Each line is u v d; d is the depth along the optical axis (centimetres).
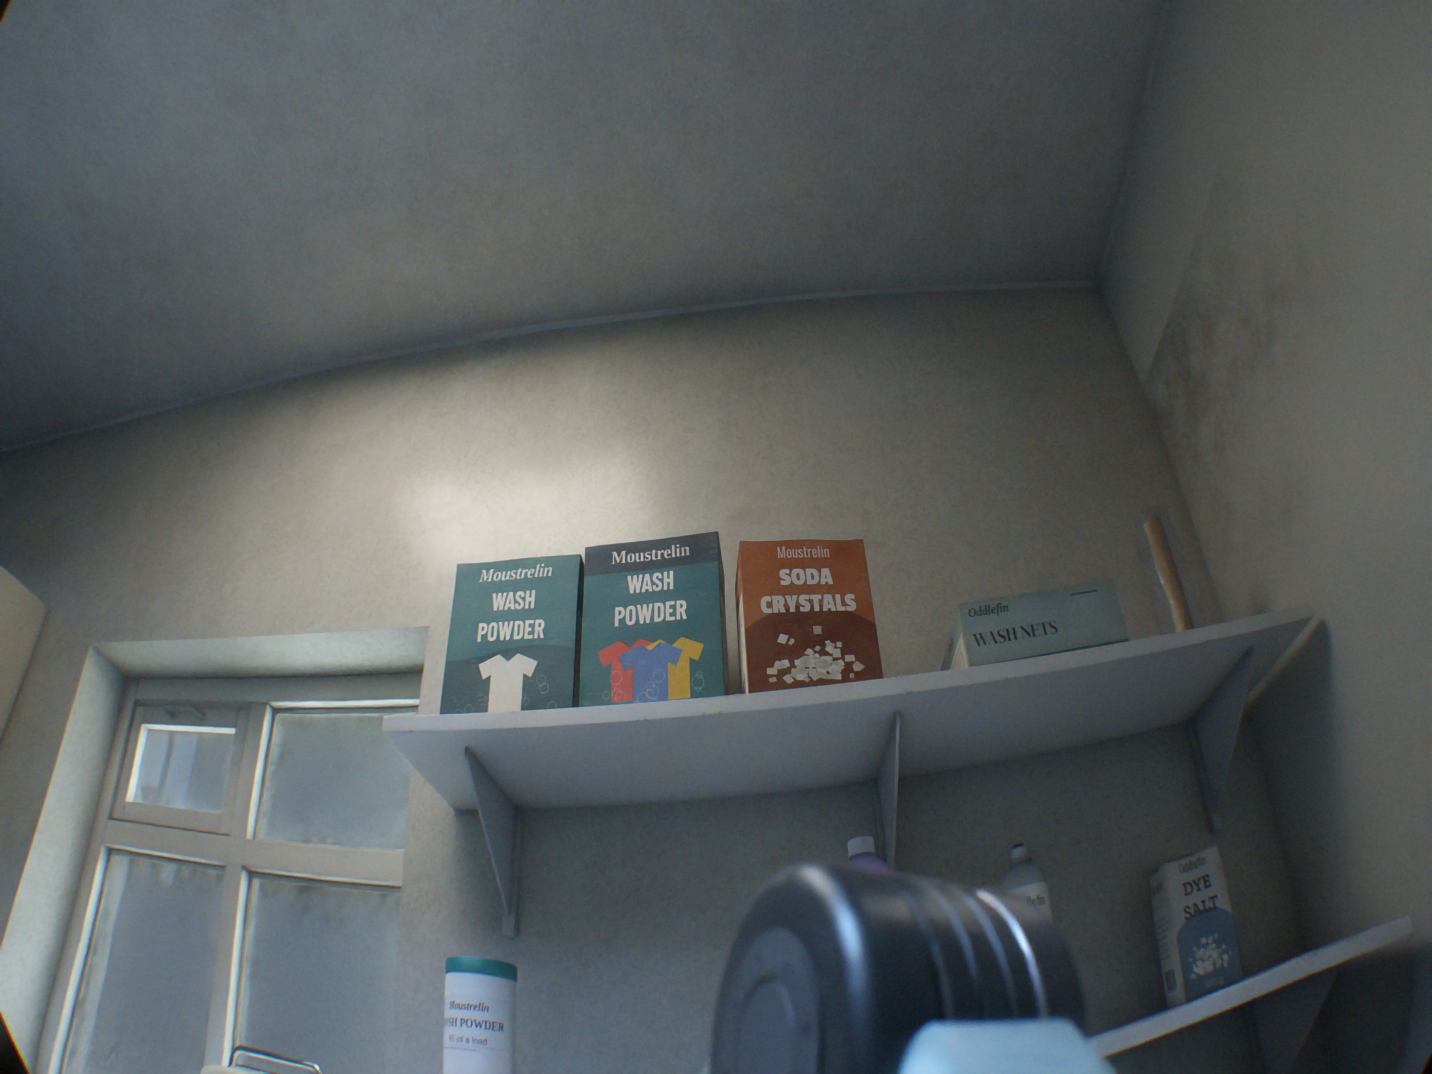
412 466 132.5
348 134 111.8
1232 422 100.5
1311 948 77.8
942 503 120.6
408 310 140.5
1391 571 66.1
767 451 128.1
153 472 139.4
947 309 142.2
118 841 110.7
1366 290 66.9
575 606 99.1
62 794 105.7
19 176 101.6
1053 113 117.0
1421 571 61.3
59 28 86.0
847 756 92.0
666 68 111.1
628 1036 85.5
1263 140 82.5
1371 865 67.9
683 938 91.4
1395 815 64.5
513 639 97.1
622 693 91.4
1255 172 85.7
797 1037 18.0
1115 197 128.9
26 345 128.9
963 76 112.9
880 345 138.4
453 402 139.4
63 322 126.5
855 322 141.7
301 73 102.0
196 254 122.3
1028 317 140.2
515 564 102.8
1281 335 85.4
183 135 104.2
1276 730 90.3
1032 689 82.6
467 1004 69.9
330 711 126.6
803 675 87.4
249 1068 88.6
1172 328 116.5
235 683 127.3
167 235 117.7
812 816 98.1
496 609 99.4
